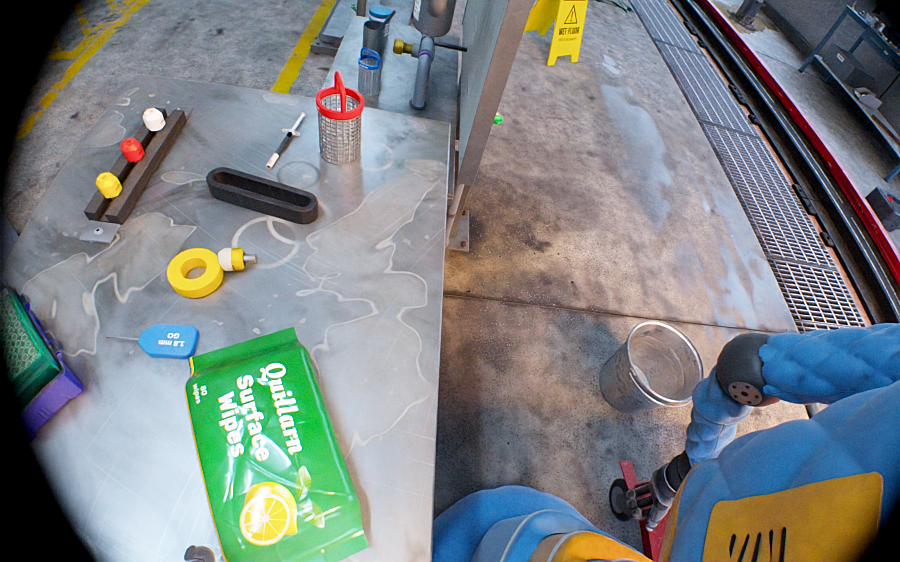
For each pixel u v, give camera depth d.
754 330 1.840
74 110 1.596
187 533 0.311
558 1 2.698
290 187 0.510
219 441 0.316
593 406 1.432
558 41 2.662
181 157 0.526
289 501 0.305
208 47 2.037
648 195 2.194
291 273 0.473
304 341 0.433
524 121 2.298
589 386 1.473
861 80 3.845
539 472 1.263
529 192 1.975
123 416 0.346
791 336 0.452
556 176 2.093
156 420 0.353
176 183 0.501
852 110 4.244
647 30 3.658
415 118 0.684
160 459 0.336
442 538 0.955
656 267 1.899
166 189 0.493
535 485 1.238
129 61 1.848
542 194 1.990
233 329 0.420
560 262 1.772
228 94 0.614
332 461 0.333
